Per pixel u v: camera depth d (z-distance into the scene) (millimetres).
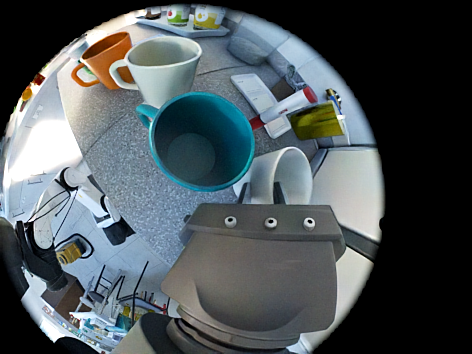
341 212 59
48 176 493
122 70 84
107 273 1165
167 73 64
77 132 130
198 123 120
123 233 776
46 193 239
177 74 69
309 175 92
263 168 97
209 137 147
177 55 72
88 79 97
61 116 277
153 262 1171
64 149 500
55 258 209
